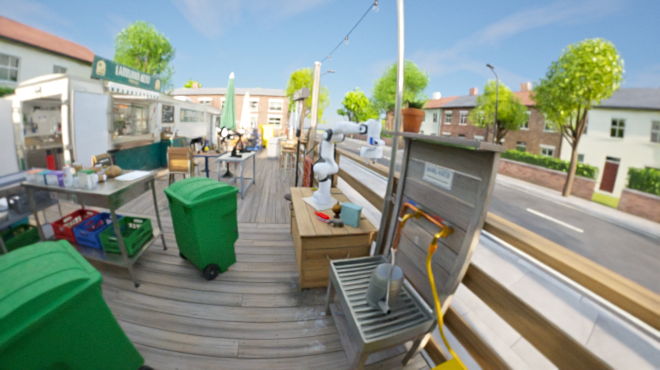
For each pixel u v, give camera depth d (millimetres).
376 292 801
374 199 1662
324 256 1431
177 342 776
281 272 1693
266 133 10791
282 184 4512
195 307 1093
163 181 3724
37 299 181
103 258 968
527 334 333
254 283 1495
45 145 2071
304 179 3102
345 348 847
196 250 1314
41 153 1790
